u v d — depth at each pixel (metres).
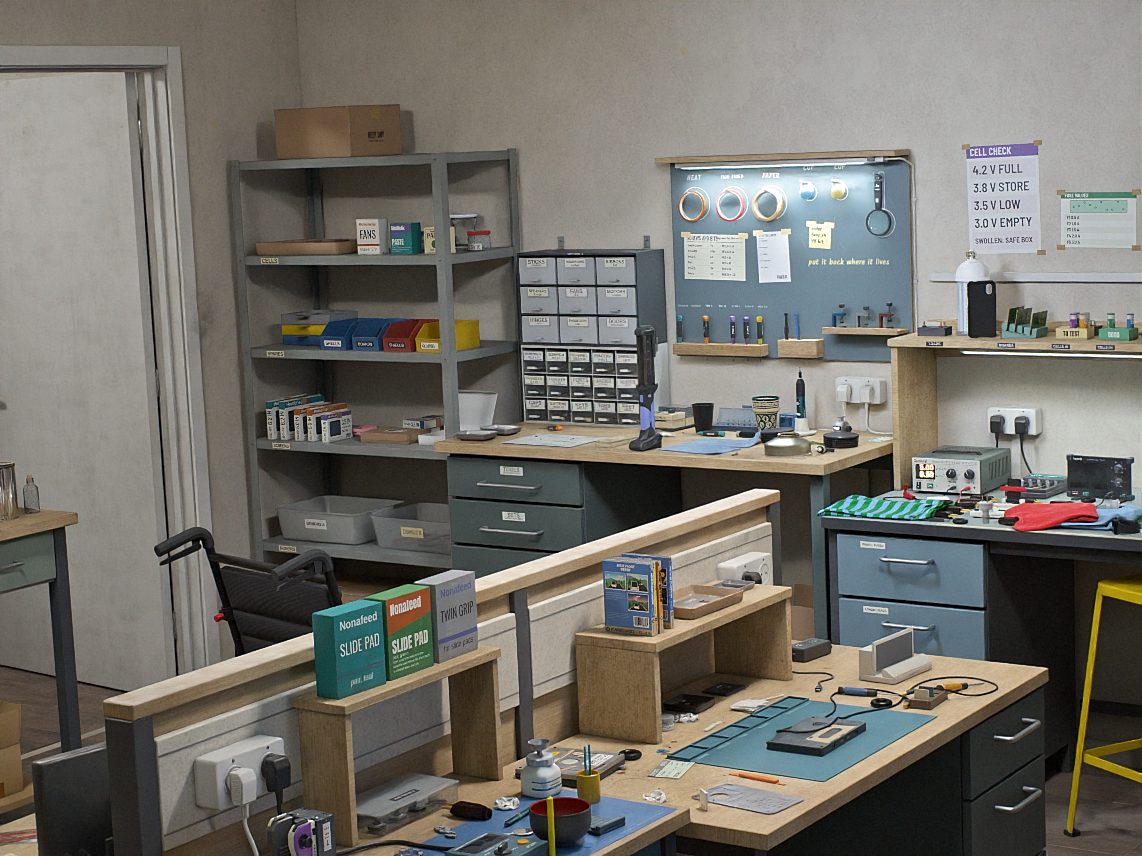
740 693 4.079
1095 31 5.799
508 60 6.880
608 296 6.593
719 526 4.274
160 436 7.418
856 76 6.209
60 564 5.765
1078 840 5.431
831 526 5.657
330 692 3.208
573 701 3.876
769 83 6.369
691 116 6.533
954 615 5.508
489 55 6.919
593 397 6.680
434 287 7.171
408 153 7.156
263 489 7.308
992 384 6.103
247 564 4.951
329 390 7.459
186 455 7.025
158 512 7.086
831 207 6.291
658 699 3.763
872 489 6.361
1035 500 5.681
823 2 6.236
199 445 7.028
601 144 6.727
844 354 6.332
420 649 3.350
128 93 6.901
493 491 6.429
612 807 3.334
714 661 4.280
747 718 3.900
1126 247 5.830
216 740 3.106
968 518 5.557
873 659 4.111
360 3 7.183
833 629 5.730
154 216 6.943
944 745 3.913
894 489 6.014
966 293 5.927
